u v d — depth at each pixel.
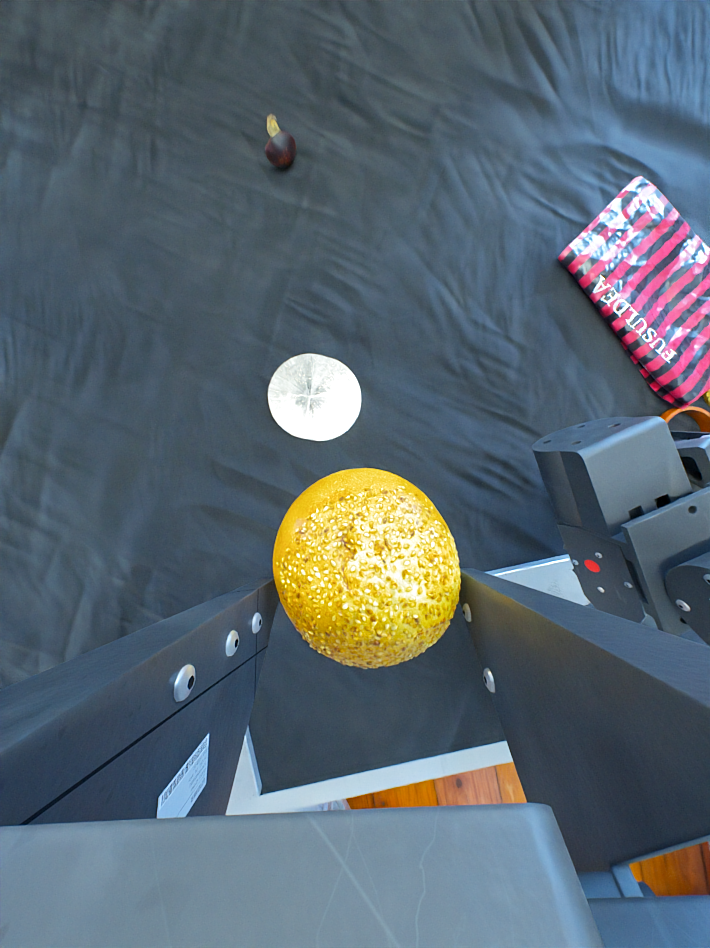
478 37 0.342
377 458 0.353
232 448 0.351
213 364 0.349
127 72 0.340
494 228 0.347
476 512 0.355
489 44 0.342
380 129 0.344
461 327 0.350
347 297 0.348
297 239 0.346
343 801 1.164
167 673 0.054
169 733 0.054
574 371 0.352
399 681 0.360
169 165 0.343
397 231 0.347
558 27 0.343
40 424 0.349
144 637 0.060
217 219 0.345
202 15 0.339
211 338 0.348
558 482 0.201
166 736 0.053
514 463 0.354
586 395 0.353
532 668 0.065
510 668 0.076
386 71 0.342
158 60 0.340
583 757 0.051
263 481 0.352
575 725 0.052
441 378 0.351
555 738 0.058
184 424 0.350
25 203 0.342
